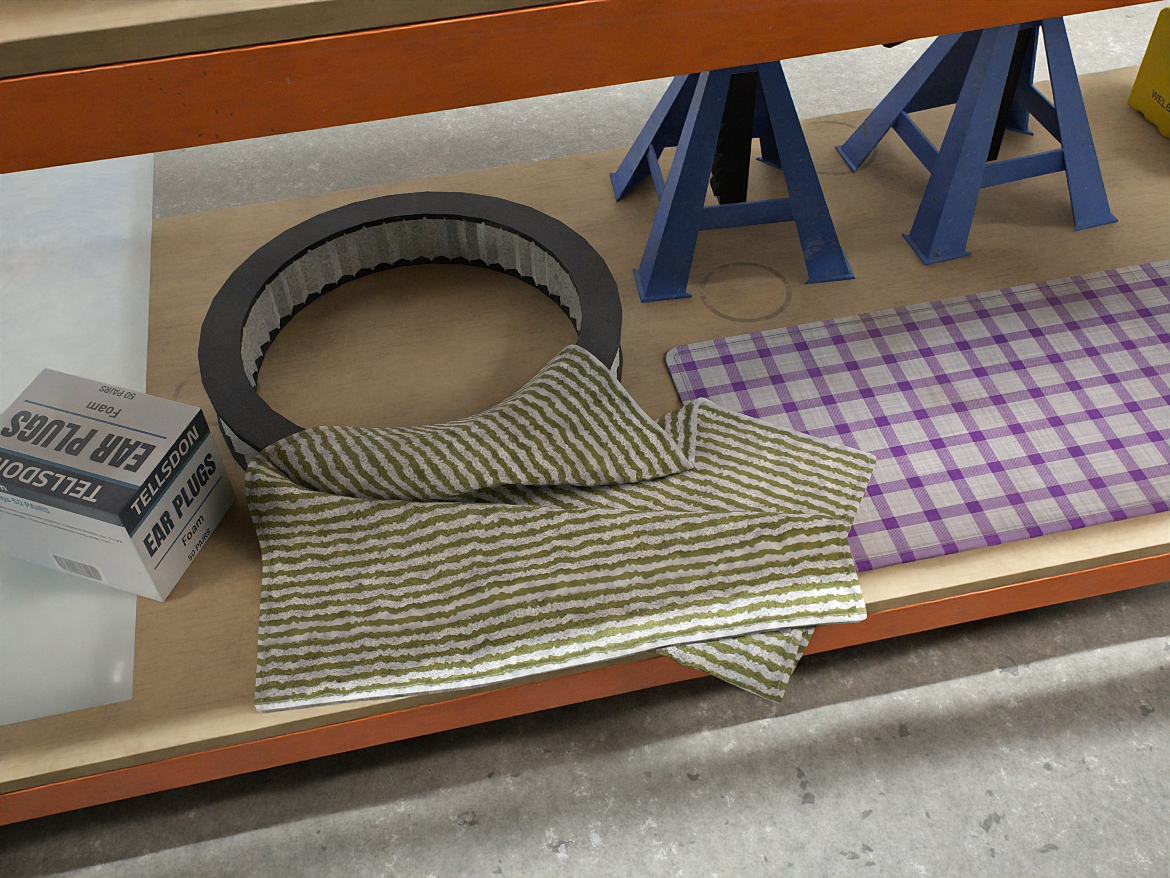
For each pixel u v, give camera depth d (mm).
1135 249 1059
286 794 890
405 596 831
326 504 824
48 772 757
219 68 441
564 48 465
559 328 1017
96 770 766
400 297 1052
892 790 876
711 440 914
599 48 468
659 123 1053
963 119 1017
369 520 827
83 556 828
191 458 830
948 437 914
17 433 816
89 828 879
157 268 1090
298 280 1024
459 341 1011
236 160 1445
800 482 884
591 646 793
